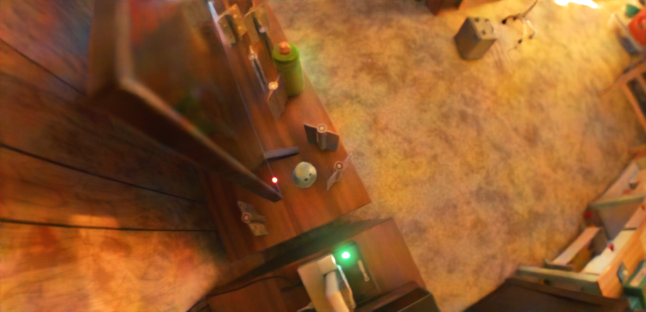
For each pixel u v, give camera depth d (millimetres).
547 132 1341
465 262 1179
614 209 1051
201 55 353
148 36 166
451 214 1251
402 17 1599
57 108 314
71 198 293
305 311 457
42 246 214
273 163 745
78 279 247
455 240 1213
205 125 240
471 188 1281
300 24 1606
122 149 476
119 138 478
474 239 1207
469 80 1453
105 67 116
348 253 456
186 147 207
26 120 245
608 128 1324
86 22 448
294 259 547
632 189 1119
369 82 1468
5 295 144
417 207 1270
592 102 1386
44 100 288
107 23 127
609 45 1536
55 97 314
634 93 1395
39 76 284
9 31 229
